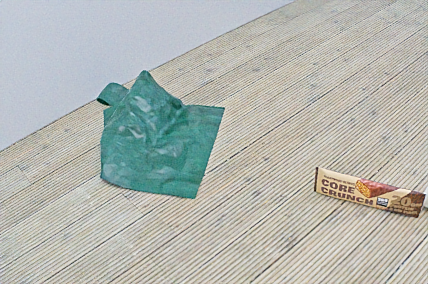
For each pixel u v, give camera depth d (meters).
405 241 0.713
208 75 1.106
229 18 1.241
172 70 1.135
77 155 0.928
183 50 1.187
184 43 1.178
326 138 0.910
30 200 0.843
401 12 1.300
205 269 0.709
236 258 0.720
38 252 0.752
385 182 0.811
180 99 1.042
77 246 0.757
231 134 0.940
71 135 0.978
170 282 0.695
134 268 0.719
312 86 1.043
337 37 1.203
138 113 0.925
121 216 0.801
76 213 0.812
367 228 0.740
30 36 0.884
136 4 1.021
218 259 0.721
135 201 0.825
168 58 1.166
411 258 0.688
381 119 0.941
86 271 0.719
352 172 0.837
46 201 0.839
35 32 0.887
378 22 1.257
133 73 1.114
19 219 0.809
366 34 1.208
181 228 0.772
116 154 0.869
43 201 0.839
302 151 0.888
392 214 0.757
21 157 0.938
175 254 0.734
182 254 0.733
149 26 1.077
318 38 1.204
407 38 1.184
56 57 0.950
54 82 0.976
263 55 1.156
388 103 0.979
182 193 0.824
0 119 0.925
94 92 1.063
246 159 0.883
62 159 0.923
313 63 1.114
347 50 1.151
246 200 0.808
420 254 0.692
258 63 1.130
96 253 0.744
